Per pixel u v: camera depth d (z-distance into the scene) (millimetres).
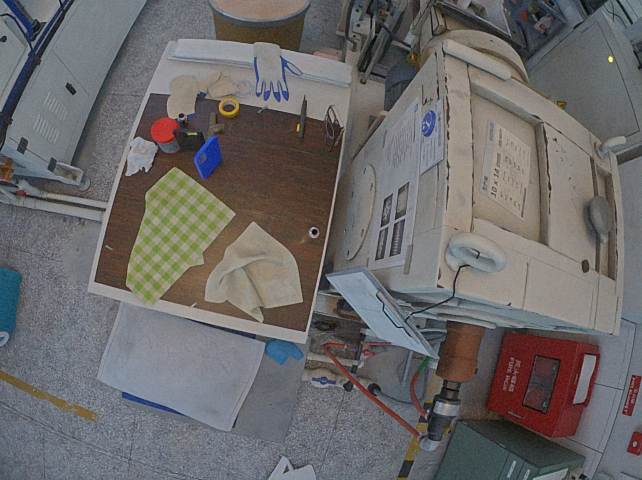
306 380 1592
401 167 586
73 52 1242
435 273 399
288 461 1595
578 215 399
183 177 966
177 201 958
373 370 1644
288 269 944
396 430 1621
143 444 1621
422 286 432
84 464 1609
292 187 967
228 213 962
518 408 1289
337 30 1609
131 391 1464
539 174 430
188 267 951
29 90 1064
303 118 939
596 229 366
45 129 1274
